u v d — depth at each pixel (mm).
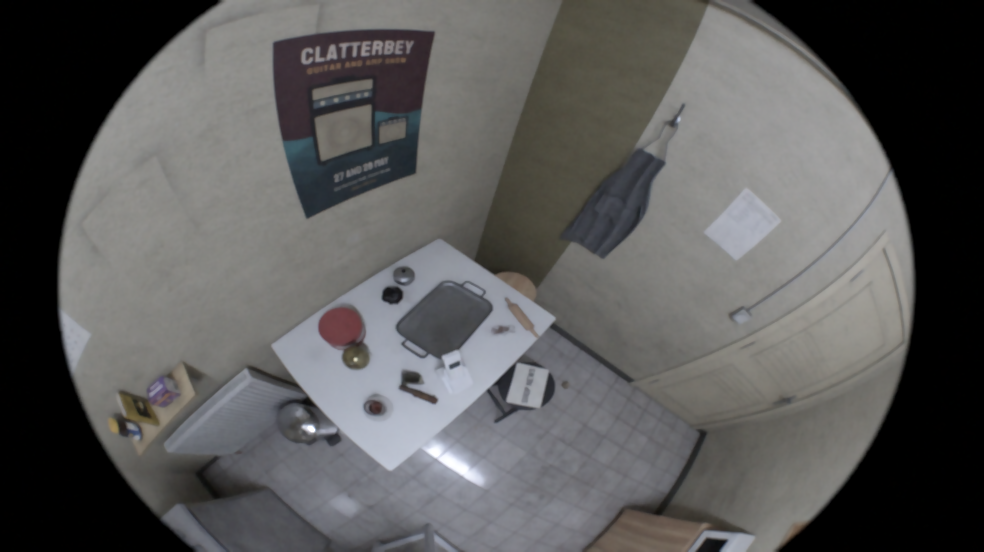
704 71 380
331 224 744
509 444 1396
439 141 811
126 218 149
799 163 349
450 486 1159
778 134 350
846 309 367
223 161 315
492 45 531
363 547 708
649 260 1098
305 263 764
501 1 342
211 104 186
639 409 1652
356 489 1015
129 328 224
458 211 1304
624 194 953
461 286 1162
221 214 398
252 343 746
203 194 321
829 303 455
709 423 1390
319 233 728
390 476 1130
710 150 601
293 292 799
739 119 433
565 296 1645
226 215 413
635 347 1512
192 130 193
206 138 238
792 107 222
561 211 1249
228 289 540
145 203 185
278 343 843
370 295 1068
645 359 1514
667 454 1408
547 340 1908
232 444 739
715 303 961
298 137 431
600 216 1064
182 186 258
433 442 1331
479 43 499
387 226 979
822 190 319
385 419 770
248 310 654
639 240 1071
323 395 776
